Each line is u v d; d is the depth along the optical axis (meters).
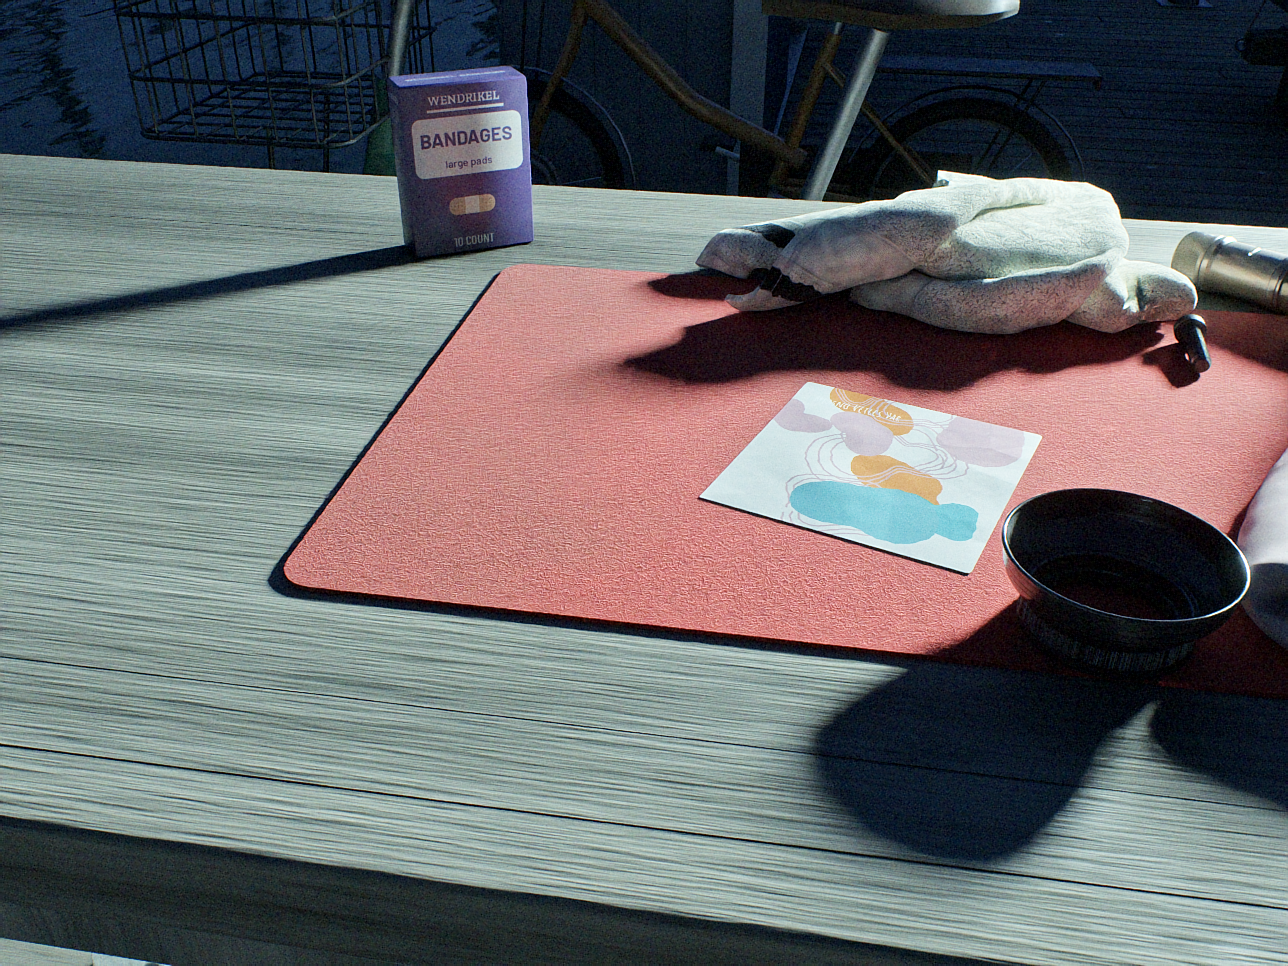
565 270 0.715
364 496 0.497
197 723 0.384
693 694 0.397
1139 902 0.326
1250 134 4.161
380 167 1.526
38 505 0.494
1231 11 6.134
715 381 0.589
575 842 0.343
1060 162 2.576
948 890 0.329
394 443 0.535
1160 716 0.389
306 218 0.799
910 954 0.312
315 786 0.361
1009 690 0.399
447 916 0.335
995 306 0.616
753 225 0.713
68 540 0.473
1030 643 0.417
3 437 0.543
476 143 0.713
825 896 0.327
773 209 0.819
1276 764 0.370
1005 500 0.495
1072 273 0.609
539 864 0.336
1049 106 4.466
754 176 2.792
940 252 0.632
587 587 0.444
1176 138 4.102
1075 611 0.383
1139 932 0.317
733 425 0.551
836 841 0.343
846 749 0.375
